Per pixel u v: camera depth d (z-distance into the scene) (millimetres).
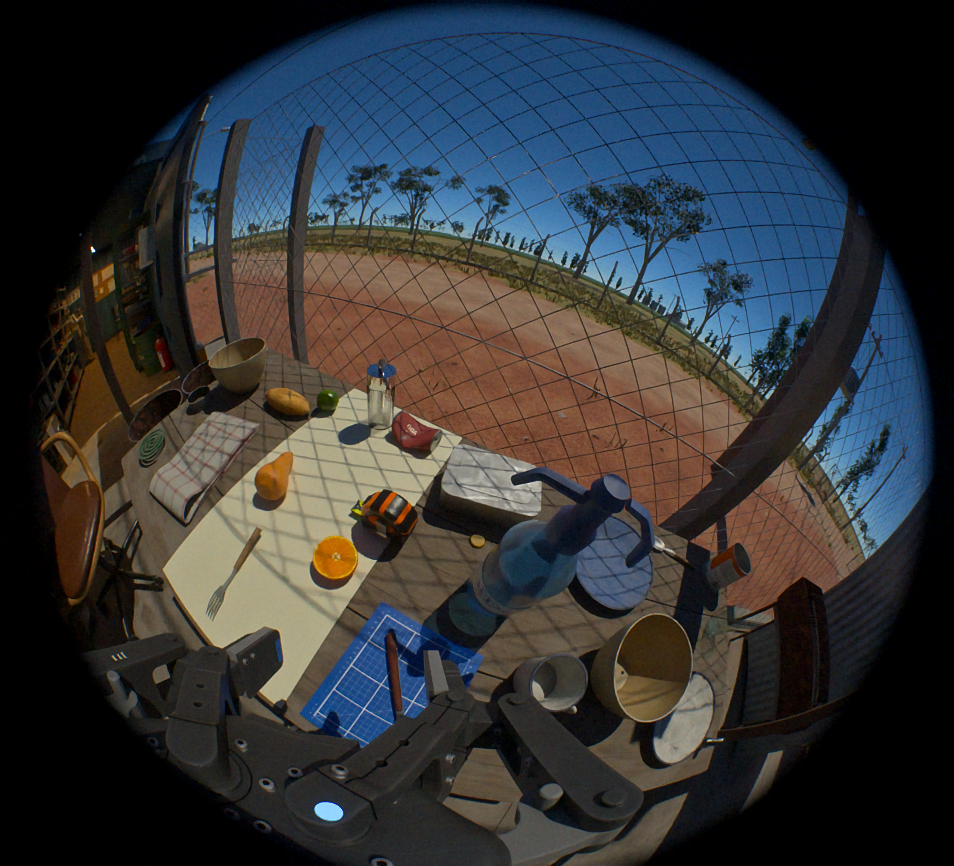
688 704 230
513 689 275
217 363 466
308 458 468
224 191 379
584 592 419
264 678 52
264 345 518
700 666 299
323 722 167
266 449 450
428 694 63
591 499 179
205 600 208
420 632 314
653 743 168
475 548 441
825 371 219
